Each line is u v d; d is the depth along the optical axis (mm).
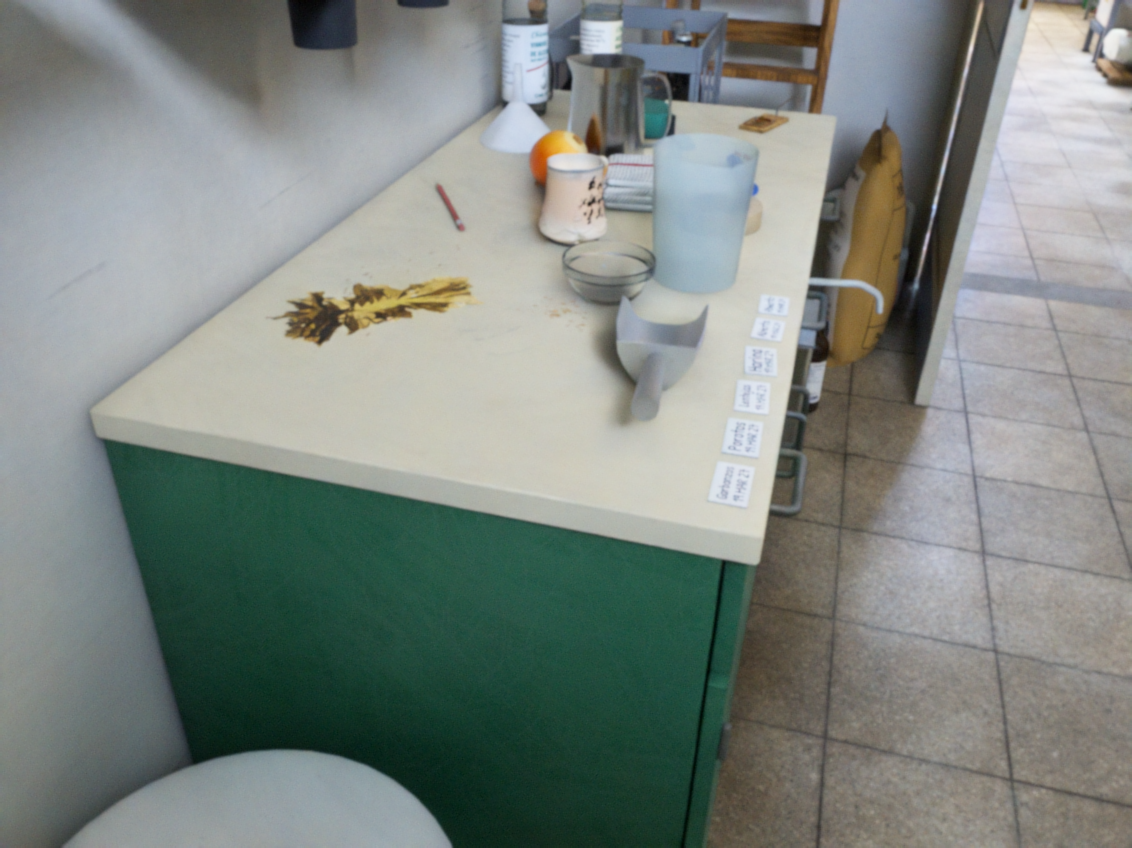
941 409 2578
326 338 954
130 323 884
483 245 1165
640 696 842
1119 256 3515
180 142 910
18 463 781
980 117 2325
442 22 1444
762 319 1010
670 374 874
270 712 1003
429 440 807
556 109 1694
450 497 773
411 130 1402
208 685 1009
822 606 1928
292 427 819
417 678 911
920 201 3137
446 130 1528
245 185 1024
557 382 893
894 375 2728
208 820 845
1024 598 1961
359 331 970
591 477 768
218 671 992
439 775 980
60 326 801
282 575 888
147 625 984
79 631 885
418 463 779
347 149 1226
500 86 1734
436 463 779
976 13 2860
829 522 2157
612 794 921
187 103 910
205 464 841
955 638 1861
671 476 772
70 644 876
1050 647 1846
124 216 853
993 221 3788
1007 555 2074
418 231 1198
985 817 1529
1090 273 3376
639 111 1359
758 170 1433
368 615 884
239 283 1043
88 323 832
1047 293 3224
